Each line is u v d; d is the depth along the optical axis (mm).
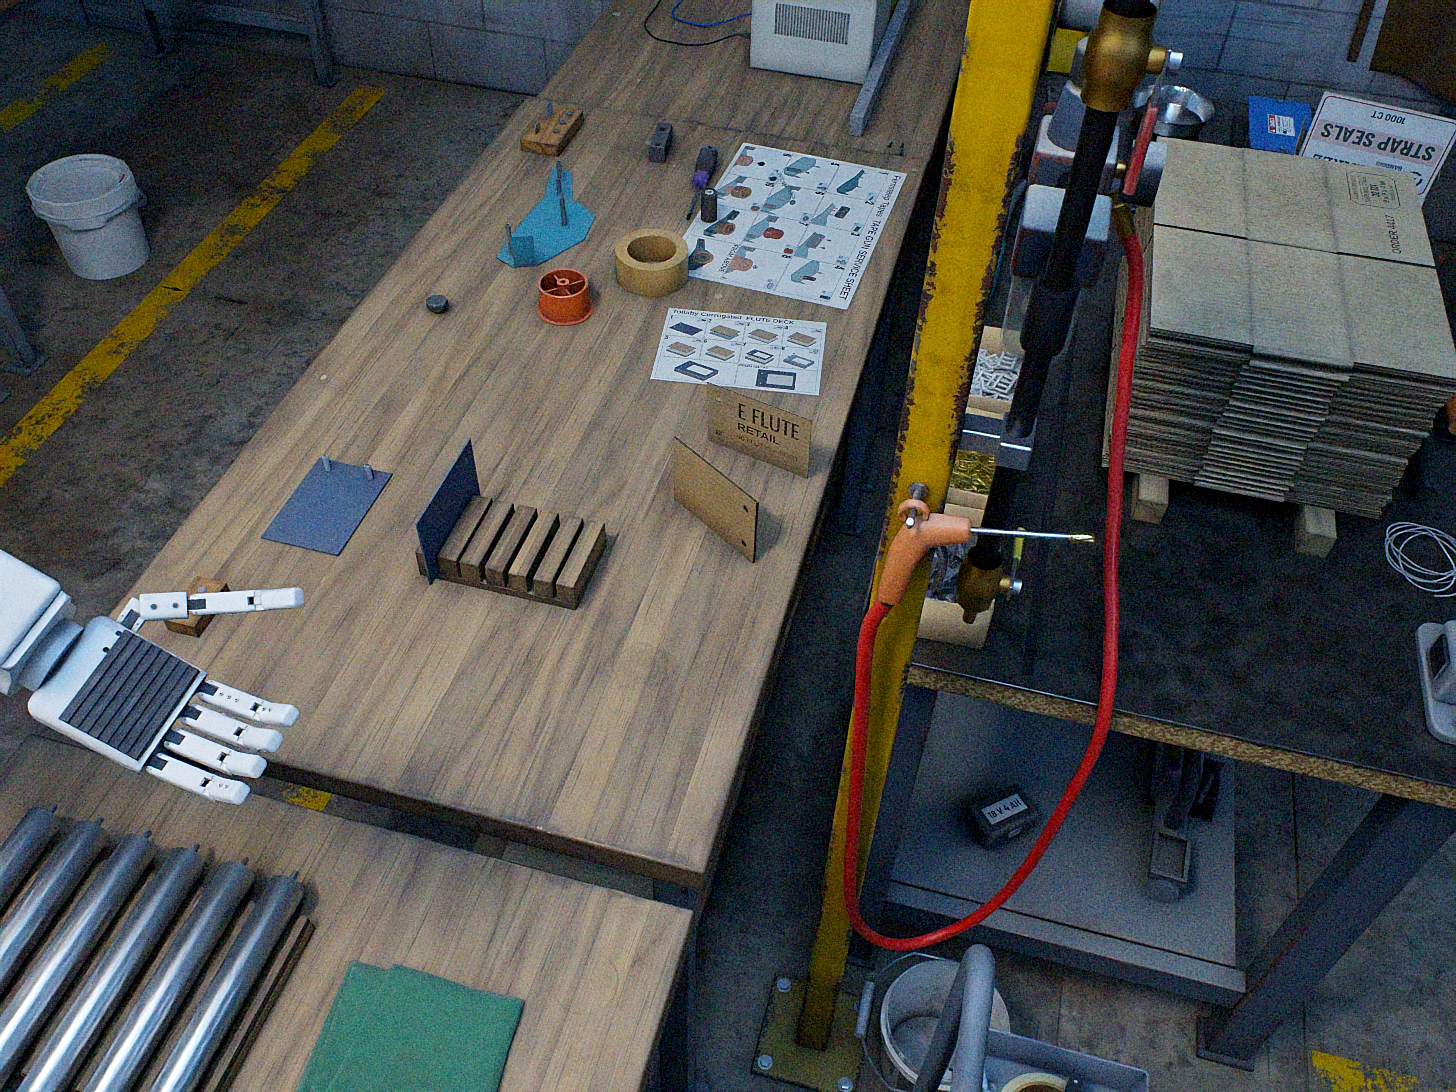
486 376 1739
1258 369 1424
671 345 1797
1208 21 3374
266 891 1175
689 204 2057
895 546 1059
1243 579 1514
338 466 1603
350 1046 1113
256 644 1405
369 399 1699
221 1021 1094
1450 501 1618
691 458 1497
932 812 2032
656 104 2326
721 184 2101
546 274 1832
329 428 1657
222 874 1183
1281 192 1634
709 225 2015
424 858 1251
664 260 1935
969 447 1016
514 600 1460
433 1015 1135
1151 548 1546
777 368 1767
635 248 1910
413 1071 1102
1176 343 1434
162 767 840
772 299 1882
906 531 1043
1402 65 3307
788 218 2035
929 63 2470
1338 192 1638
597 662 1401
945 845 1991
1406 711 1384
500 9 3901
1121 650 1433
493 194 2062
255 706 867
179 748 844
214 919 1156
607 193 2073
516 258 1910
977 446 1013
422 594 1463
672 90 2365
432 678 1379
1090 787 2073
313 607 1445
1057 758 2110
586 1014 1147
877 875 1864
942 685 1432
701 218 2020
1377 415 1441
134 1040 1075
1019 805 1978
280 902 1167
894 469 1039
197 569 1480
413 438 1648
